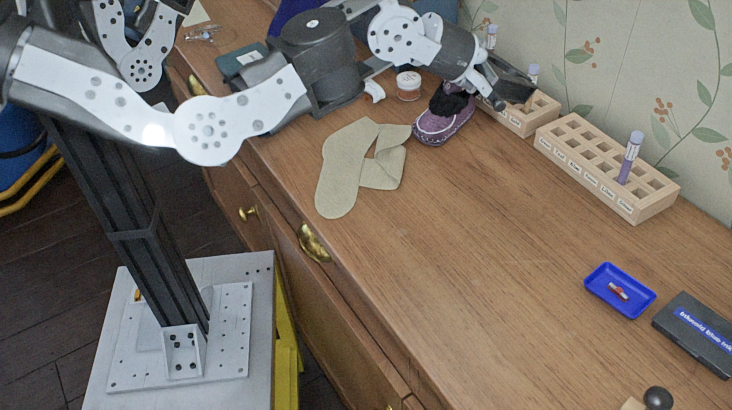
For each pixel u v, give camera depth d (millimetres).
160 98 2407
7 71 456
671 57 717
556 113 893
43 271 1797
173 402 969
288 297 1308
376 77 1020
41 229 1923
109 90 469
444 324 667
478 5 990
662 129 773
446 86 852
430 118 877
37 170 1950
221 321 1063
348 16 541
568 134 836
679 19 686
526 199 797
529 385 611
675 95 734
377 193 821
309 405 1448
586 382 609
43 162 1968
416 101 965
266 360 1014
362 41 1096
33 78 449
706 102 702
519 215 777
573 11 818
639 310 661
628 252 724
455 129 897
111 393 983
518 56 958
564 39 855
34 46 456
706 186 752
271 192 1078
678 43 701
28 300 1722
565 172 829
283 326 1332
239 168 1169
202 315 1022
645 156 817
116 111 472
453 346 647
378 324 827
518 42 943
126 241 821
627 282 688
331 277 953
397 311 683
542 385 610
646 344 636
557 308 674
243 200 1320
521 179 824
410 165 857
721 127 699
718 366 599
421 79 1008
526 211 781
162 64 2589
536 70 821
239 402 963
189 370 991
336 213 795
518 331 656
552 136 834
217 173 1498
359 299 859
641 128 803
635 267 708
